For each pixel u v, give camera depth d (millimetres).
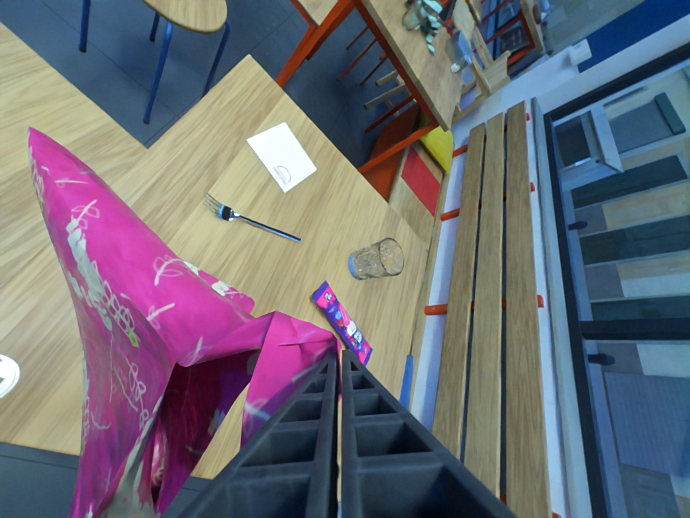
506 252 1192
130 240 203
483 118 2027
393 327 716
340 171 702
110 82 1053
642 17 1505
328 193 656
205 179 466
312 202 617
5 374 286
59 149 270
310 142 651
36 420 294
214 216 464
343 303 617
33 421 293
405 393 1001
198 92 1281
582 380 928
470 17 1872
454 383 1027
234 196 495
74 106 595
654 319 892
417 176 1578
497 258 1205
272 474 51
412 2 1191
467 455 873
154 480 332
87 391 276
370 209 752
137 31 1157
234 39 1478
